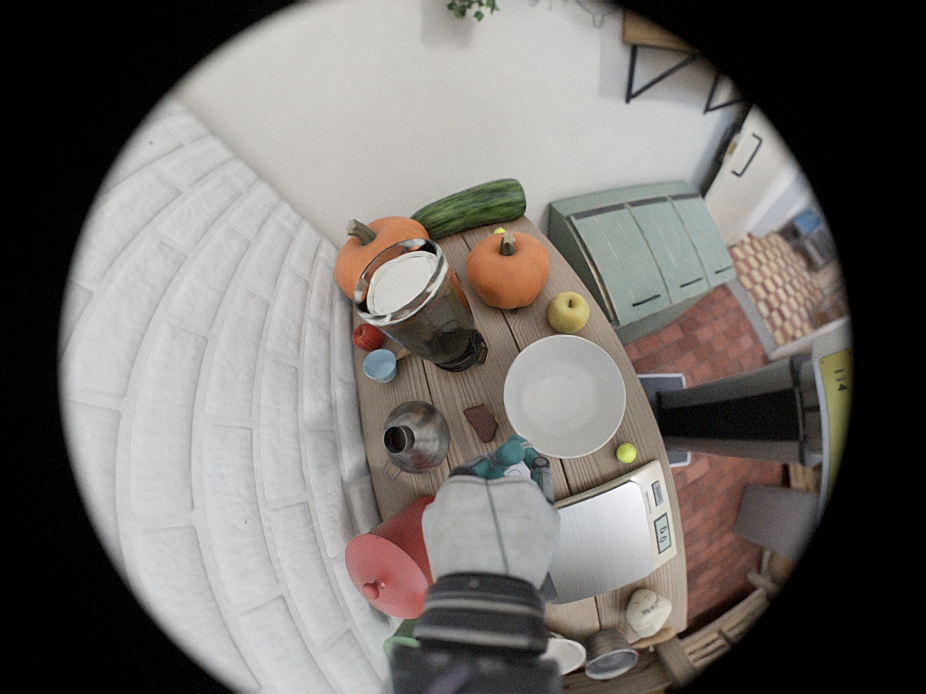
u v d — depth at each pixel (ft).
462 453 1.004
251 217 0.714
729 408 0.992
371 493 1.081
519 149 1.157
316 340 1.128
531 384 0.949
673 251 1.360
